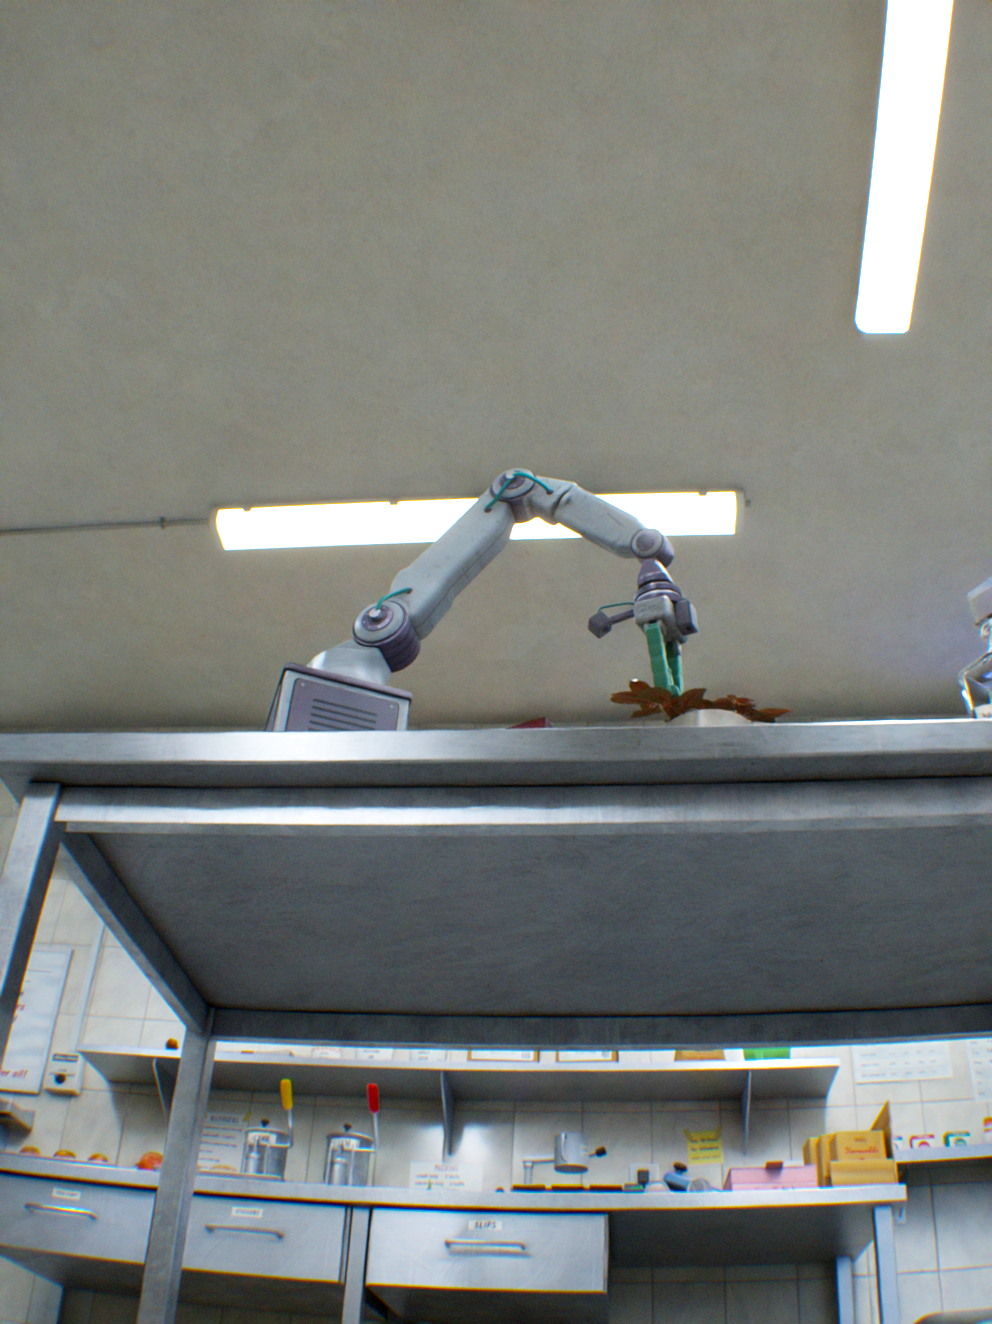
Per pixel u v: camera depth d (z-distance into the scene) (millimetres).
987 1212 3048
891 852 1276
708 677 4050
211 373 3129
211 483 3444
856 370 3034
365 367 3104
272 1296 2737
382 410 3216
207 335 3031
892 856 1283
